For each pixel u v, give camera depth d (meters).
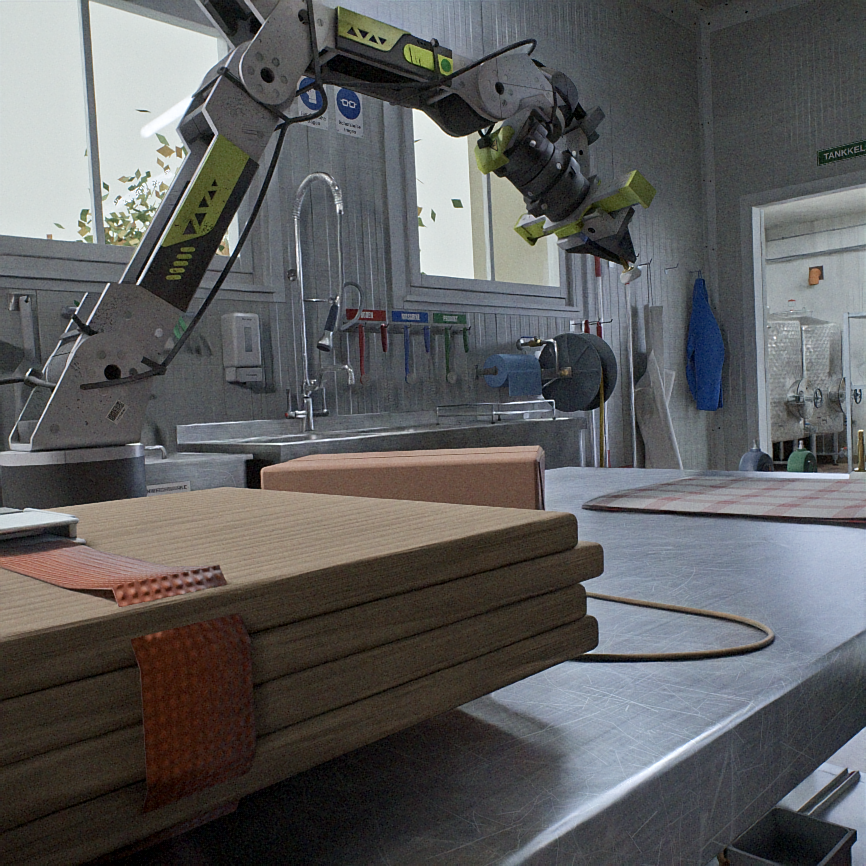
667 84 5.122
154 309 0.603
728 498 0.736
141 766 0.171
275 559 0.218
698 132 5.387
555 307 4.288
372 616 0.214
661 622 0.379
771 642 0.342
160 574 0.188
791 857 1.246
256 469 2.584
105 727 0.166
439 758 0.247
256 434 3.065
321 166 3.296
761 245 5.327
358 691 0.211
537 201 0.864
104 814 0.166
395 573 0.220
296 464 0.499
